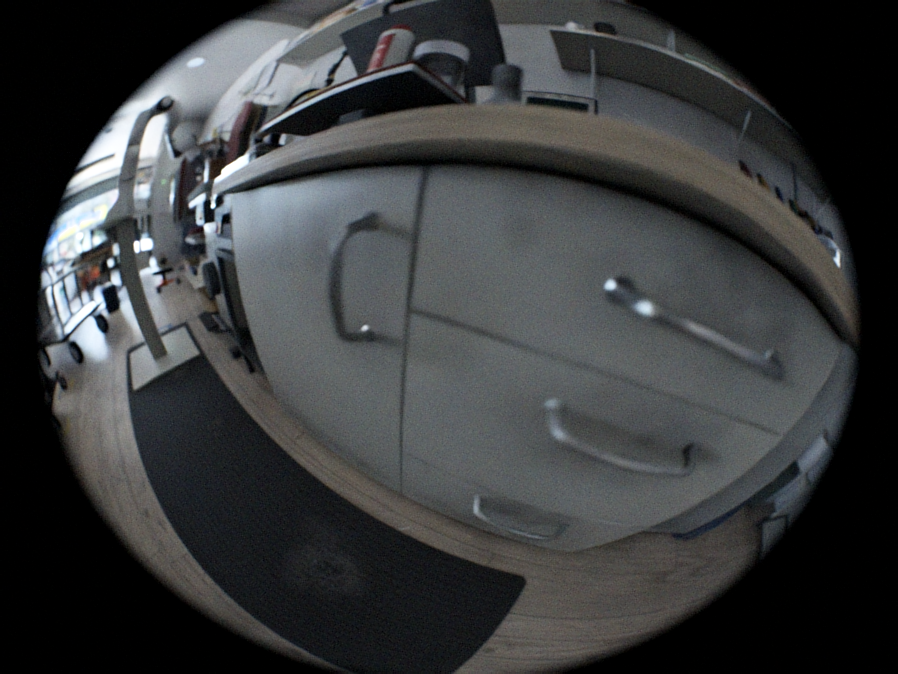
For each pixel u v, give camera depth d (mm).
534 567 349
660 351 132
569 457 206
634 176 80
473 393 225
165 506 199
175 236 2172
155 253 1924
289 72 617
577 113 67
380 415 324
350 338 224
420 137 105
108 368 446
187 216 1185
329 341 302
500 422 226
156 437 387
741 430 102
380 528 441
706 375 116
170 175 1452
